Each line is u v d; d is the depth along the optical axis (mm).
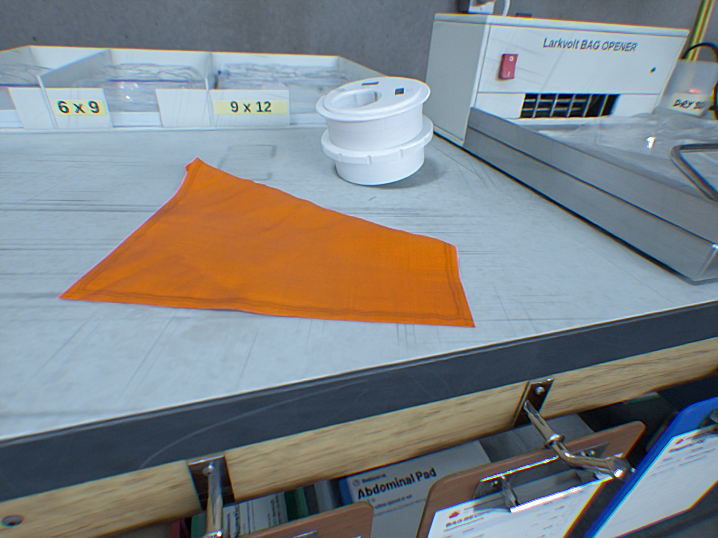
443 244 243
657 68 480
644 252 263
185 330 183
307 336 184
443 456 703
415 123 327
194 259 231
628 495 345
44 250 233
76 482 151
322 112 323
